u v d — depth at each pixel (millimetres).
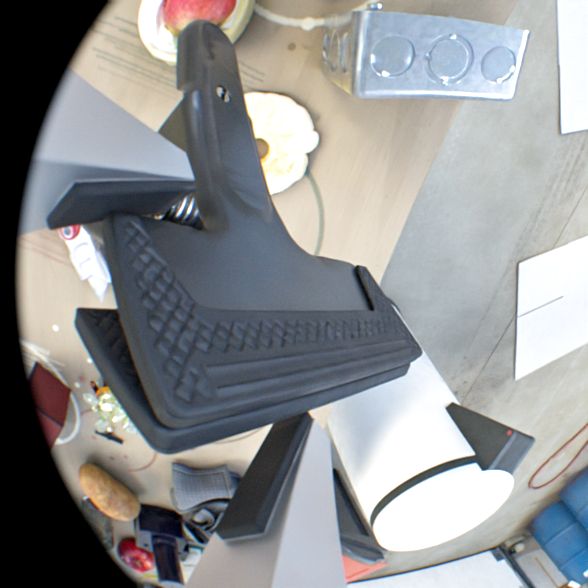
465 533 2825
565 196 1472
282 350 62
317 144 273
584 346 2089
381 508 736
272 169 257
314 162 279
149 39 140
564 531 3226
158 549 304
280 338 63
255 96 224
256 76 224
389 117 291
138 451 300
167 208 58
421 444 809
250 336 56
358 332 91
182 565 355
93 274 203
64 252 188
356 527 1351
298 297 80
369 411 889
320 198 296
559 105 1250
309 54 235
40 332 191
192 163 73
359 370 80
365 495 785
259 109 230
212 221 70
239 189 81
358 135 286
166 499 348
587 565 2922
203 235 63
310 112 258
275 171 258
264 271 74
